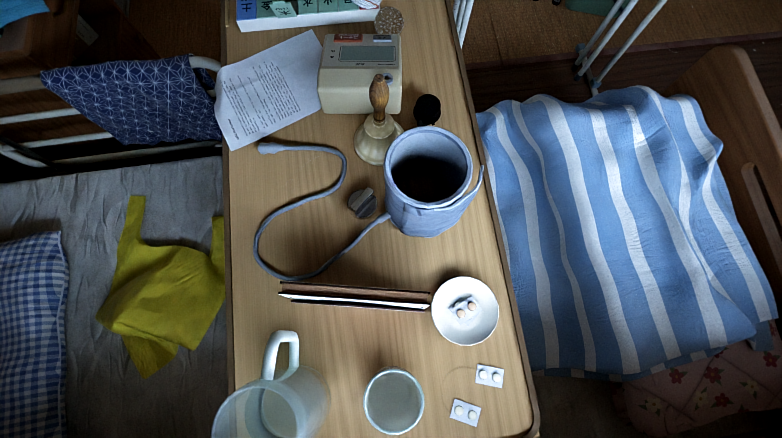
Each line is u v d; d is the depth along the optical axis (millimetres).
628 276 783
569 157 848
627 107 886
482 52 1560
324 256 570
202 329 861
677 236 777
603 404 850
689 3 1627
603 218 811
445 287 543
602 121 864
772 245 830
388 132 562
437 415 512
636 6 1622
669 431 734
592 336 817
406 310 501
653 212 815
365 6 650
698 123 877
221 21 676
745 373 749
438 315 536
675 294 758
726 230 811
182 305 850
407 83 647
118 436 837
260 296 555
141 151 1113
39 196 986
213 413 850
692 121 877
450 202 450
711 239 806
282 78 650
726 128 898
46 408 785
